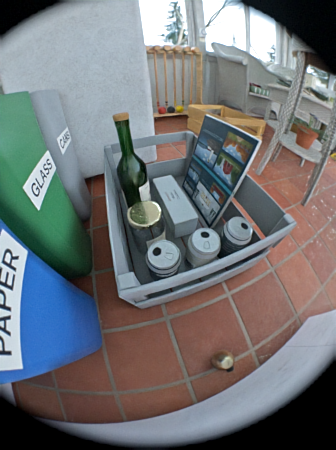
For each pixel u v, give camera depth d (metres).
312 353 0.082
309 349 0.096
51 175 0.241
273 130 1.105
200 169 0.427
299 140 0.390
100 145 0.517
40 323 0.113
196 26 0.654
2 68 0.169
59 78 0.290
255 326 0.233
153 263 0.248
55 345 0.116
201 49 0.865
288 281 0.279
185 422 0.084
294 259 0.313
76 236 0.321
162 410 0.135
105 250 0.416
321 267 0.266
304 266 0.290
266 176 0.578
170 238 0.413
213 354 0.214
